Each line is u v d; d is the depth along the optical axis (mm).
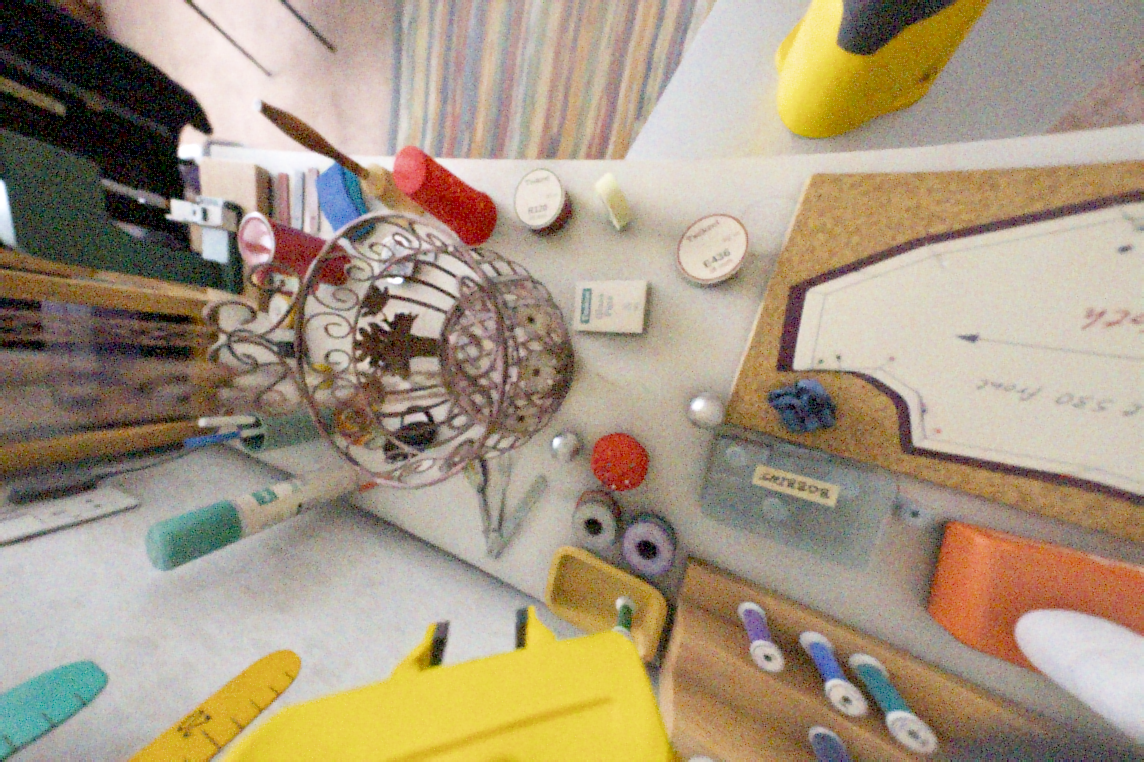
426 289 449
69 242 433
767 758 264
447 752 129
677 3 946
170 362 657
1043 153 239
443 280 437
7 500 478
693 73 425
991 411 247
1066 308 231
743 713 290
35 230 415
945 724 275
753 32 400
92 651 327
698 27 932
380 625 376
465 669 160
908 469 267
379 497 525
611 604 386
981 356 245
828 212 269
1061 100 327
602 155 1058
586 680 158
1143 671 195
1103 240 224
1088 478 236
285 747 129
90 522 464
